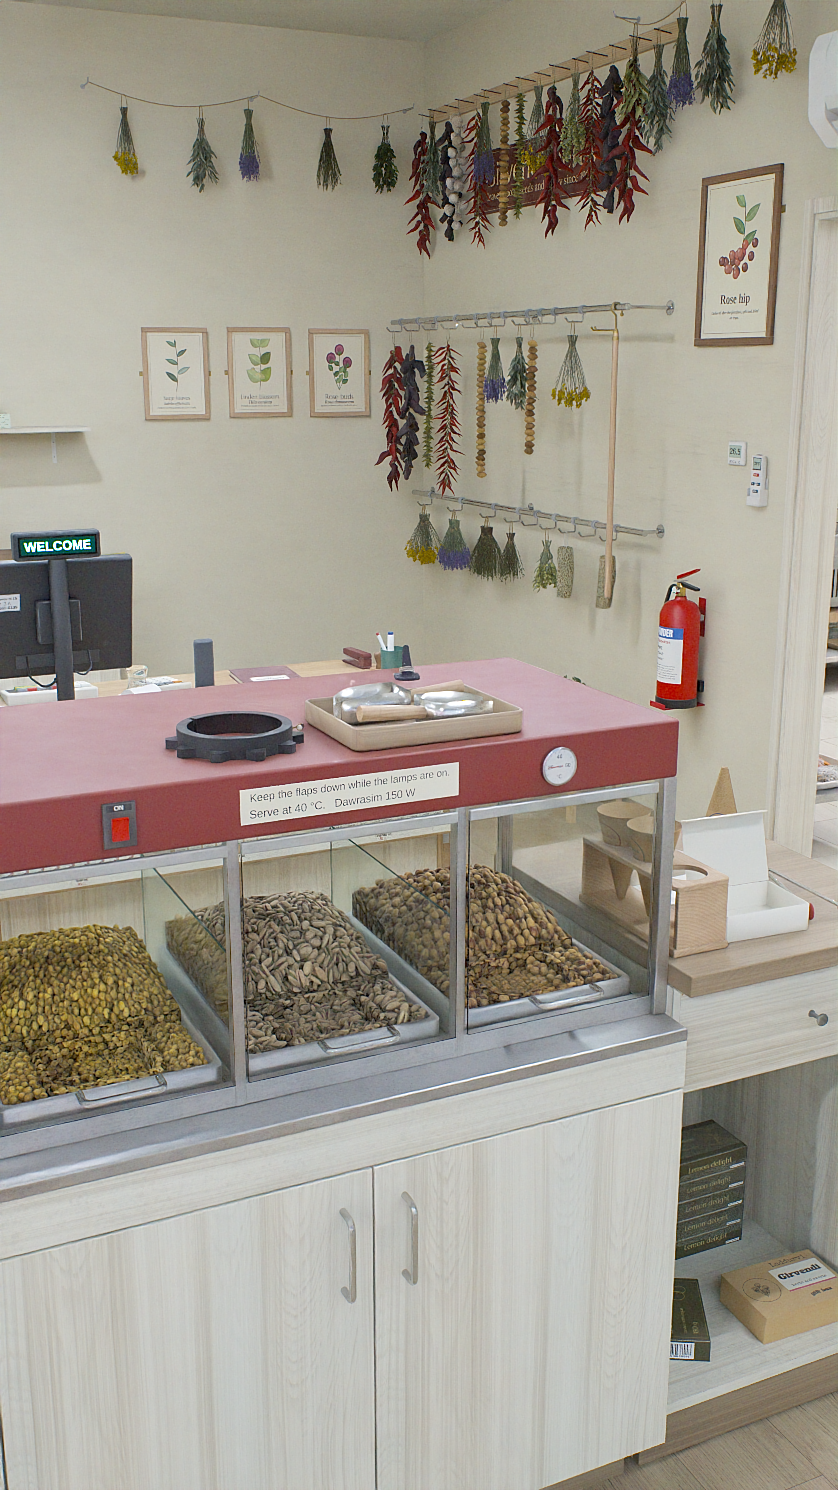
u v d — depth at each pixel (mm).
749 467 4808
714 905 2115
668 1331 2191
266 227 6474
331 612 7053
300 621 6994
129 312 6306
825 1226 2585
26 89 5920
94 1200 1722
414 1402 2008
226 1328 1845
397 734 1838
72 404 6294
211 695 2145
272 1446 1921
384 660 3810
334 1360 1931
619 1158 2065
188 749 1798
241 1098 1846
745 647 4934
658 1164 2100
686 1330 2406
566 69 5501
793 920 2198
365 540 7040
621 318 5390
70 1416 1777
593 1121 2028
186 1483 1875
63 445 6319
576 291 5650
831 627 8131
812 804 4921
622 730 1956
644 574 5440
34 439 6260
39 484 6314
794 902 2237
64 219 6101
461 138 6137
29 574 3302
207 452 6601
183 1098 1811
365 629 7153
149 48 6086
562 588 5704
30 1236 1697
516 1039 2014
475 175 6029
